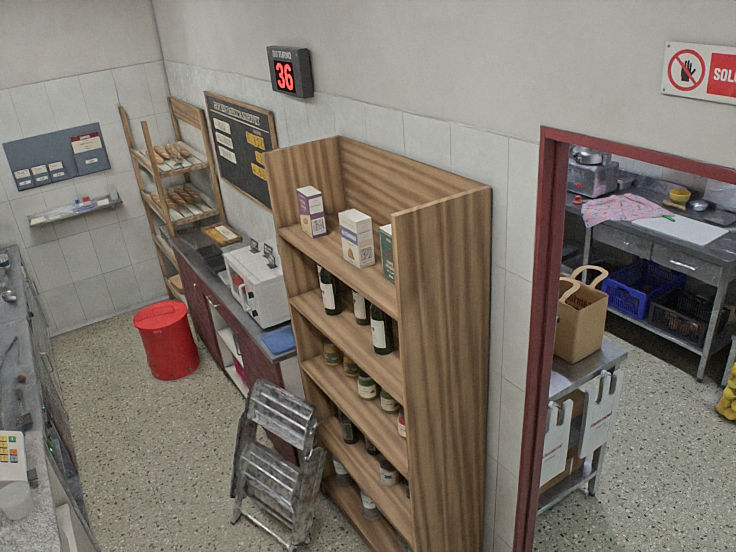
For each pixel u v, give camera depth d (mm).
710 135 1071
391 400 2239
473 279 1747
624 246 3737
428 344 1746
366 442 2580
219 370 4135
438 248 1622
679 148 1136
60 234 4505
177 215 4152
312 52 2330
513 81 1463
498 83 1511
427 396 1835
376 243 2113
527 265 1635
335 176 2368
